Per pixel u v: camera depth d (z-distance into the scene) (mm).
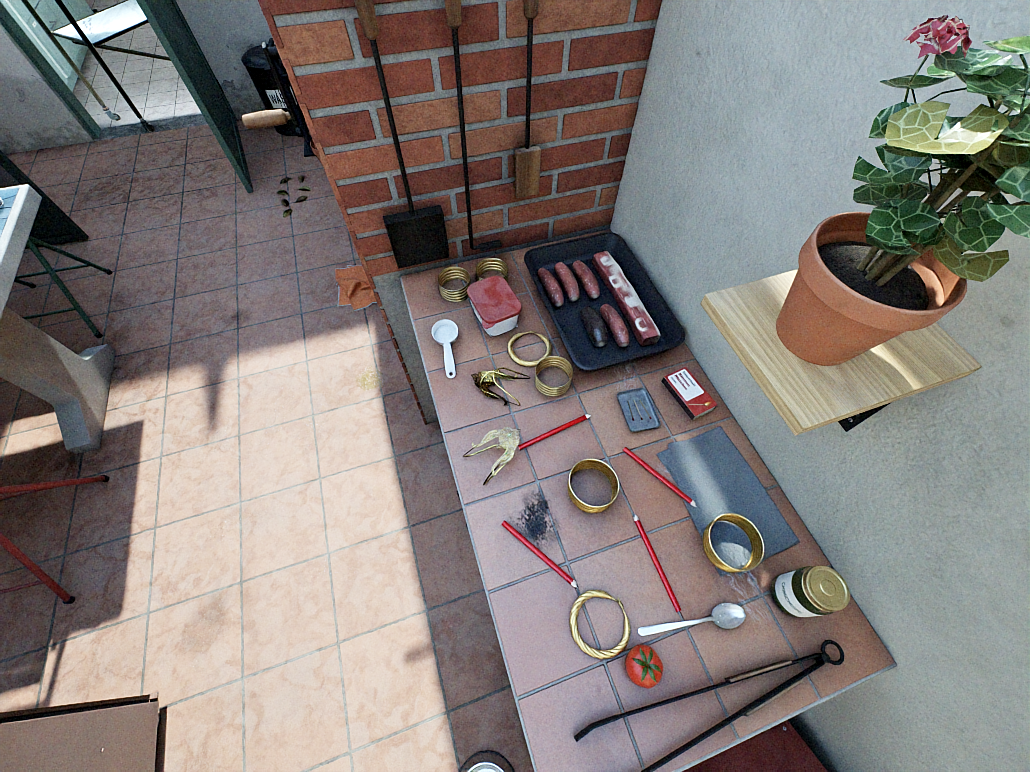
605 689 705
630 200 1141
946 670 655
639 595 776
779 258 741
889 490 664
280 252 2413
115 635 1466
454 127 903
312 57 731
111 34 2620
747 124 729
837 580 691
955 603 614
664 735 676
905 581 680
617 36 860
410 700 1390
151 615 1498
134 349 2063
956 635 626
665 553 814
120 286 2263
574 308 1117
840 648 728
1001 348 487
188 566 1580
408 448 1831
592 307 1119
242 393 1952
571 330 1080
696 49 790
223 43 2735
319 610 1516
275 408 1916
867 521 716
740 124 742
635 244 1177
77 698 1377
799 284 460
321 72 754
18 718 976
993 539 547
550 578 788
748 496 869
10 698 1373
